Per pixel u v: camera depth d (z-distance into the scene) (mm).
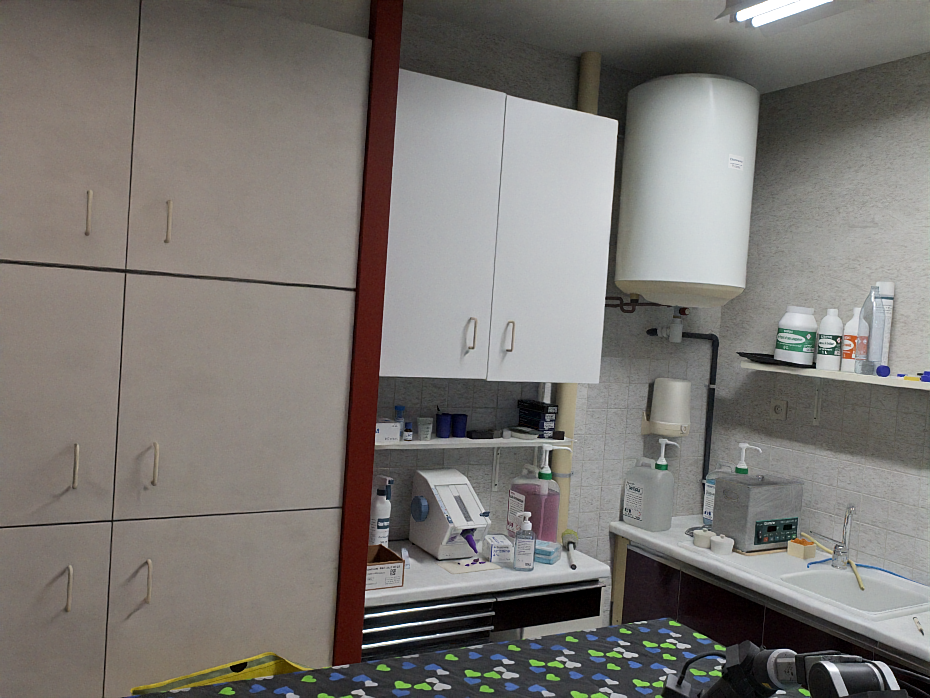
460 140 2613
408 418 2951
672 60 3191
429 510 2787
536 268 2788
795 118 3394
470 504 2776
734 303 3637
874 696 1013
